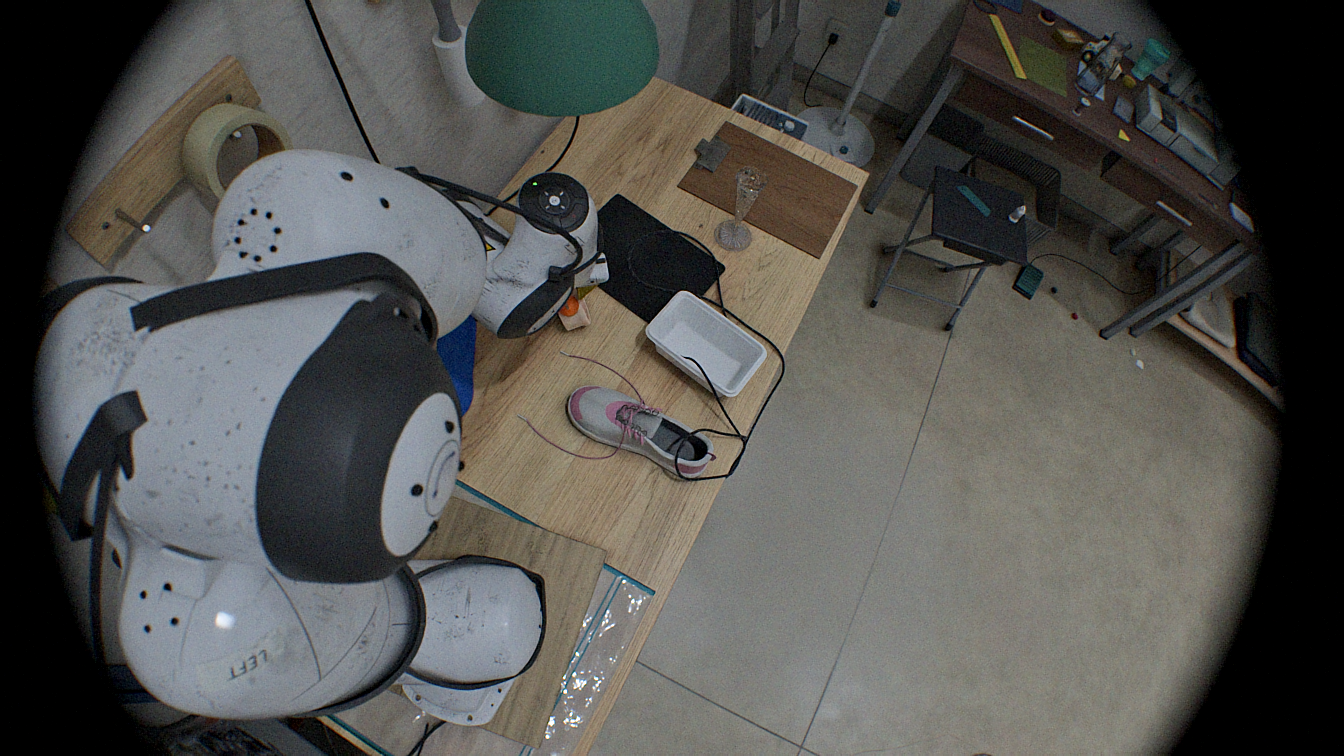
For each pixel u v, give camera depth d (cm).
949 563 168.1
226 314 19.2
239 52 48.7
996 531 173.1
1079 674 157.7
